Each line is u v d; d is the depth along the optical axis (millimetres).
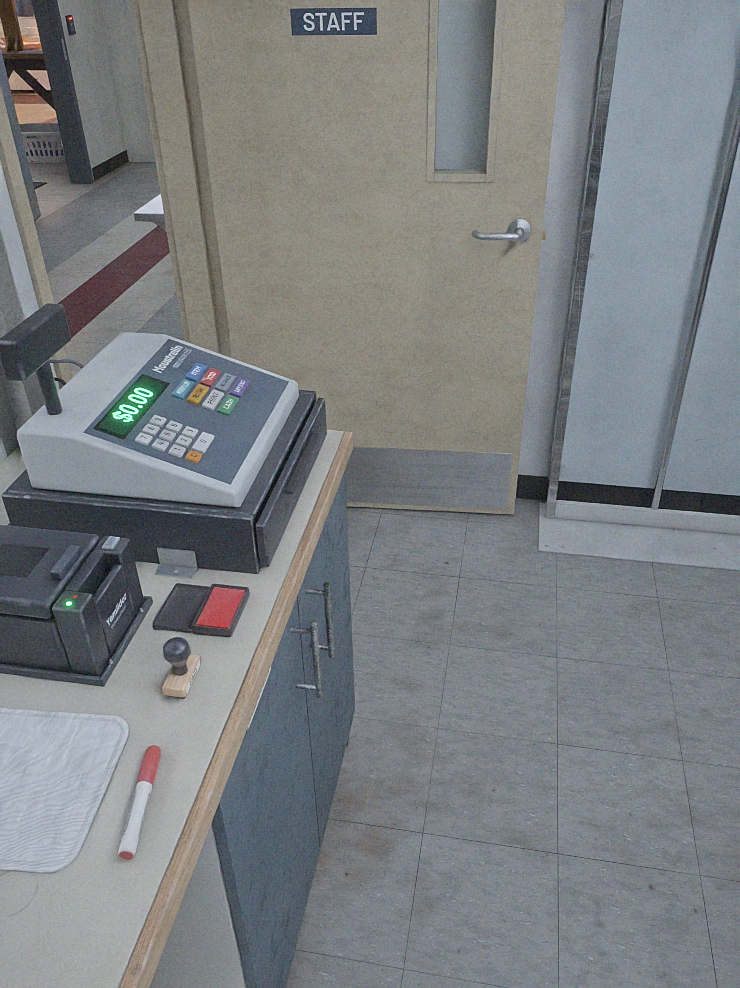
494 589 2584
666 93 2168
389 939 1701
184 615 1168
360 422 2749
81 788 936
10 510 1259
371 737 2123
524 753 2074
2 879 851
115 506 1216
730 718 2152
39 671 1072
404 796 1978
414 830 1904
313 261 2452
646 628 2430
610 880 1796
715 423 2668
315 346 2609
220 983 1305
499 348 2543
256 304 2550
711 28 2070
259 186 2344
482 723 2154
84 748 981
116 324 4368
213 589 1196
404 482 2865
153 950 797
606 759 2055
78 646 1039
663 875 1803
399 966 1657
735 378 2571
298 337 2597
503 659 2339
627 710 2180
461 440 2745
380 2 2054
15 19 6610
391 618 2485
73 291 4778
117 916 817
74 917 817
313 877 1815
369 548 2765
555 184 2364
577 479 2880
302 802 1513
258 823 1216
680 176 2274
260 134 2264
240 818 1119
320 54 2135
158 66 2235
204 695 1050
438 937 1702
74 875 853
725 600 2523
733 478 2769
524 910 1745
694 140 2218
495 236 2286
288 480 1300
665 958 1660
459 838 1885
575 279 2389
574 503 2836
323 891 1788
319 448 1496
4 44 7128
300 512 1372
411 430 2744
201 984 1319
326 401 2717
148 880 847
